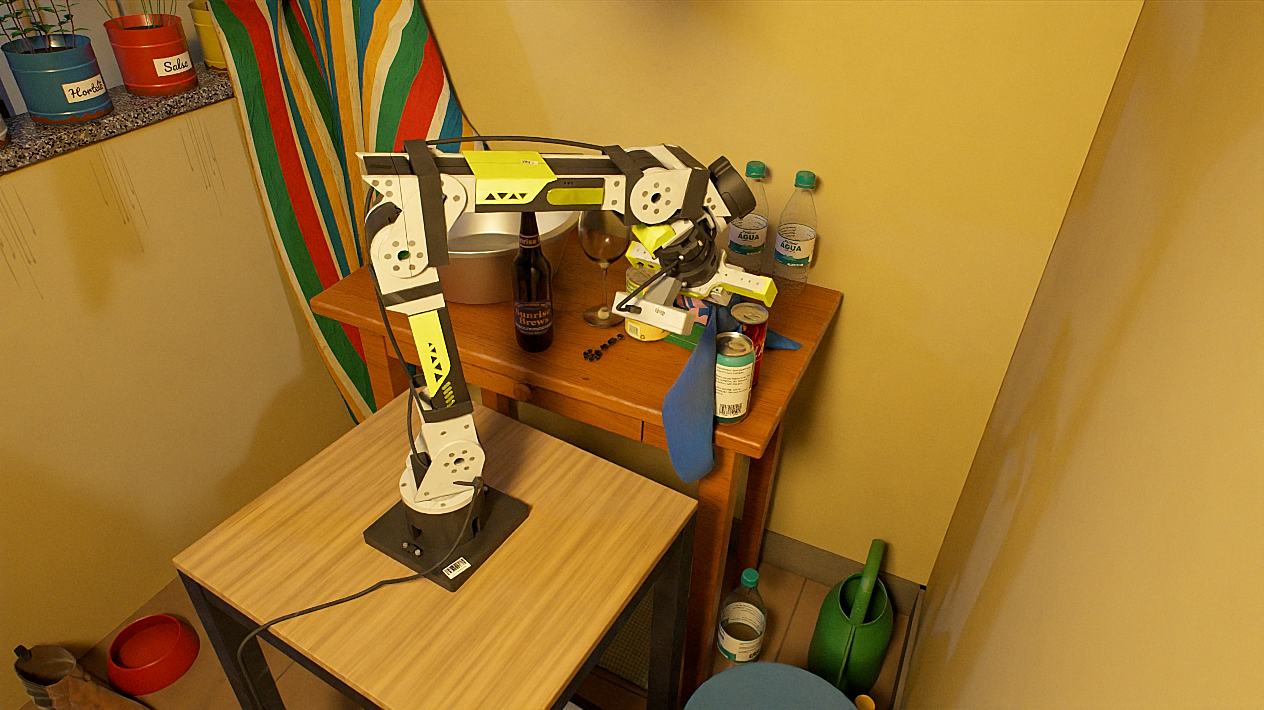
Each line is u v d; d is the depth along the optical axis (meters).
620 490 1.032
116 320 1.504
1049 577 0.616
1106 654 0.432
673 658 1.175
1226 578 0.316
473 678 0.809
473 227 1.526
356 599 0.882
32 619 1.513
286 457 2.022
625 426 1.235
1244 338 0.371
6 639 1.477
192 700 1.565
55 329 1.404
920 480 1.587
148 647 1.647
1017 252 1.273
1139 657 0.383
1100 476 0.554
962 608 1.056
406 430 1.114
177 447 1.709
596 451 1.961
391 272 0.720
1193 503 0.373
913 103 1.224
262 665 1.055
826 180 1.348
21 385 1.377
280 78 1.604
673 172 0.770
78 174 1.368
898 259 1.366
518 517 0.969
